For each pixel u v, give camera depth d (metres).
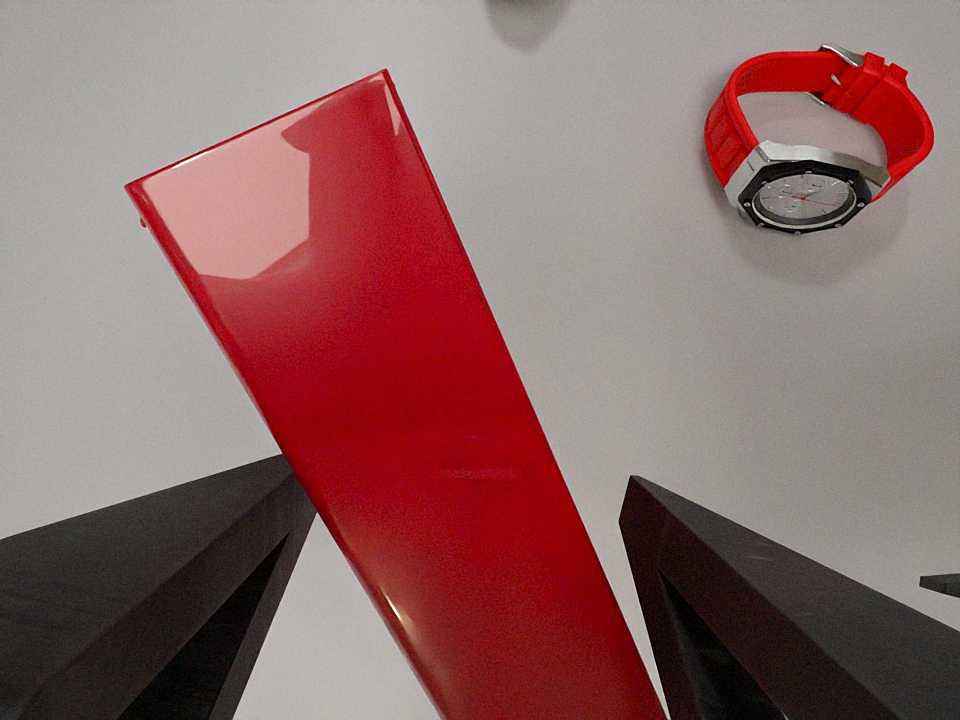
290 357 0.084
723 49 0.323
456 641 0.101
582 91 0.318
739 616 0.086
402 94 0.316
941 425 0.305
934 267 0.314
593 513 0.297
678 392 0.304
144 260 0.304
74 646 0.057
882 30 0.326
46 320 0.300
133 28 0.316
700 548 0.097
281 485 0.101
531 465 0.093
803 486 0.301
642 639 0.291
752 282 0.310
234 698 0.096
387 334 0.085
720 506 0.299
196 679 0.091
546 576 0.099
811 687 0.072
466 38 0.320
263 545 0.097
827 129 0.320
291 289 0.081
